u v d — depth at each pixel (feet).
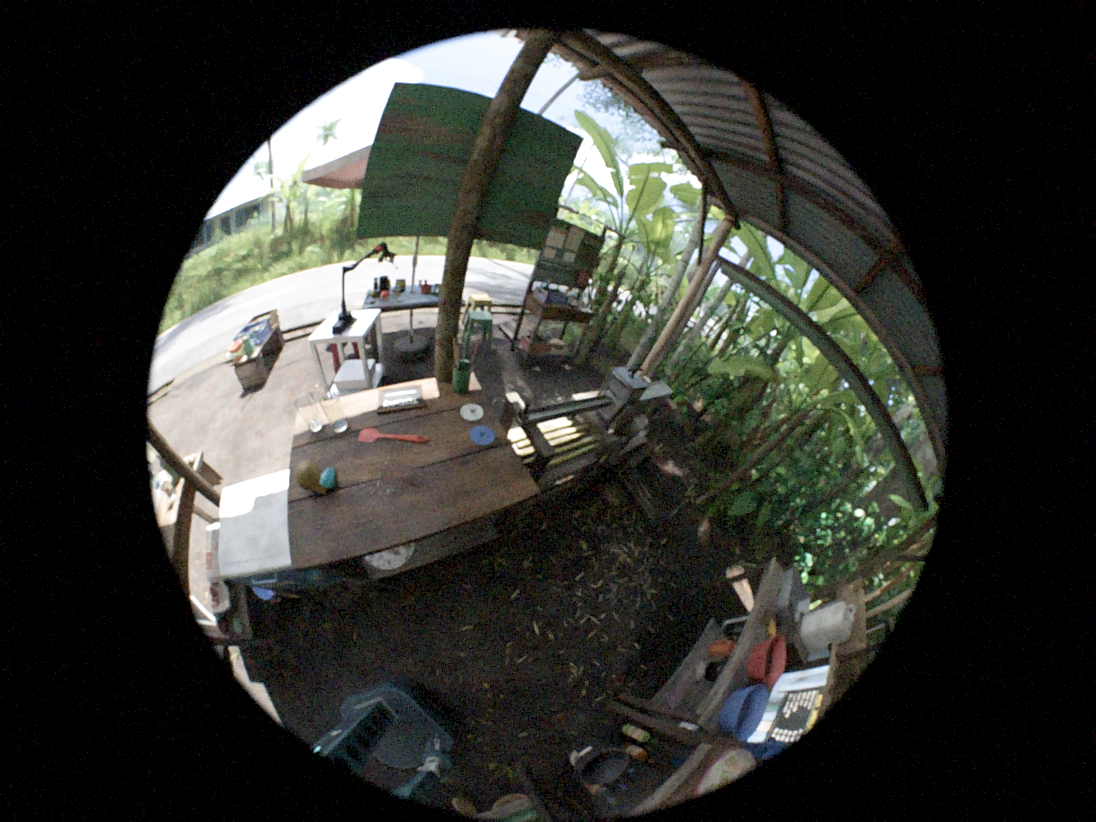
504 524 2.694
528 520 4.839
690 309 4.520
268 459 2.903
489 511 1.829
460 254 1.626
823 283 2.300
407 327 8.477
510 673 2.460
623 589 4.216
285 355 4.976
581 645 3.143
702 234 2.870
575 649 3.062
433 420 2.257
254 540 0.894
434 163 0.907
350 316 3.801
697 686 1.914
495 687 2.177
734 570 5.120
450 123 0.608
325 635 1.570
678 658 3.009
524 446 3.823
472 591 3.431
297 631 1.246
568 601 3.791
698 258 3.438
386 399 2.182
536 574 4.046
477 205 1.312
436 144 0.748
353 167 1.764
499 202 1.529
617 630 3.485
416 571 3.299
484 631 2.950
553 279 7.458
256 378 3.511
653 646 3.253
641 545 5.144
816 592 1.910
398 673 1.773
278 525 1.212
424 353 7.327
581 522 5.182
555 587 3.947
